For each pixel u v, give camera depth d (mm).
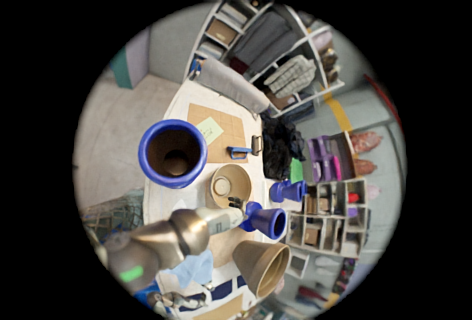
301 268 1166
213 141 383
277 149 569
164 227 60
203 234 77
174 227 68
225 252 315
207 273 220
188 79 331
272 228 238
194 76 348
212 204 334
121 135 502
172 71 732
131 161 579
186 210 88
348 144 899
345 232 679
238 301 250
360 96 623
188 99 328
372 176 646
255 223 303
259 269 188
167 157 247
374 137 536
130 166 567
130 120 565
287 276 1297
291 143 533
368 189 593
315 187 1418
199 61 262
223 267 289
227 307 197
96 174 287
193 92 346
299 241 1336
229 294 243
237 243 363
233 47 736
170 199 245
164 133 137
